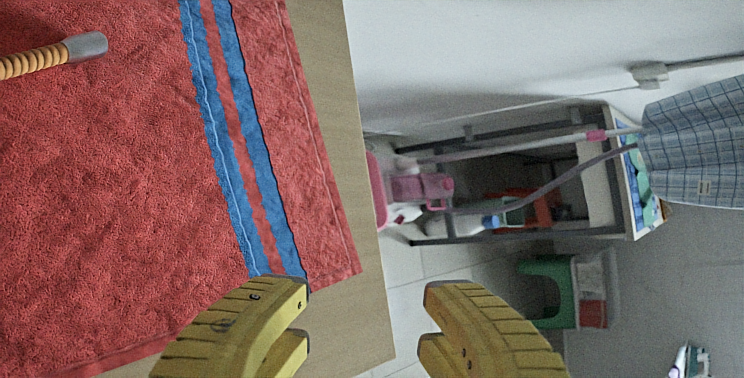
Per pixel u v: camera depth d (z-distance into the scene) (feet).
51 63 0.592
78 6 0.659
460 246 7.339
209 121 0.860
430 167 7.014
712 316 7.869
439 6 2.242
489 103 4.619
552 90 4.209
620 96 4.569
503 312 0.514
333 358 1.017
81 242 0.647
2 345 0.517
